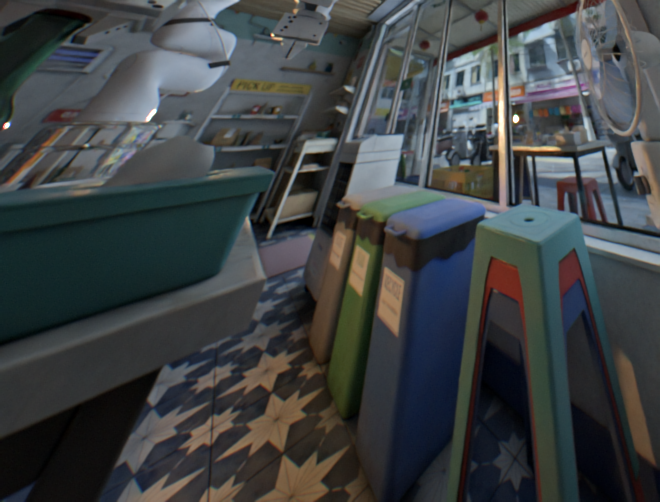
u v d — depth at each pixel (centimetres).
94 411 13.3
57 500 12.0
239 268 18.9
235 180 19.8
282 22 55.8
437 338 72.1
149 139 39.7
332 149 269.3
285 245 196.0
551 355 47.3
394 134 174.3
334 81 387.1
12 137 196.9
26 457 12.0
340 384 78.4
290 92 337.8
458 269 83.7
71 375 12.0
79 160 33.1
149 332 13.7
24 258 13.3
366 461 61.4
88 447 12.9
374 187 152.5
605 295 69.3
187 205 17.8
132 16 26.9
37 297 13.2
